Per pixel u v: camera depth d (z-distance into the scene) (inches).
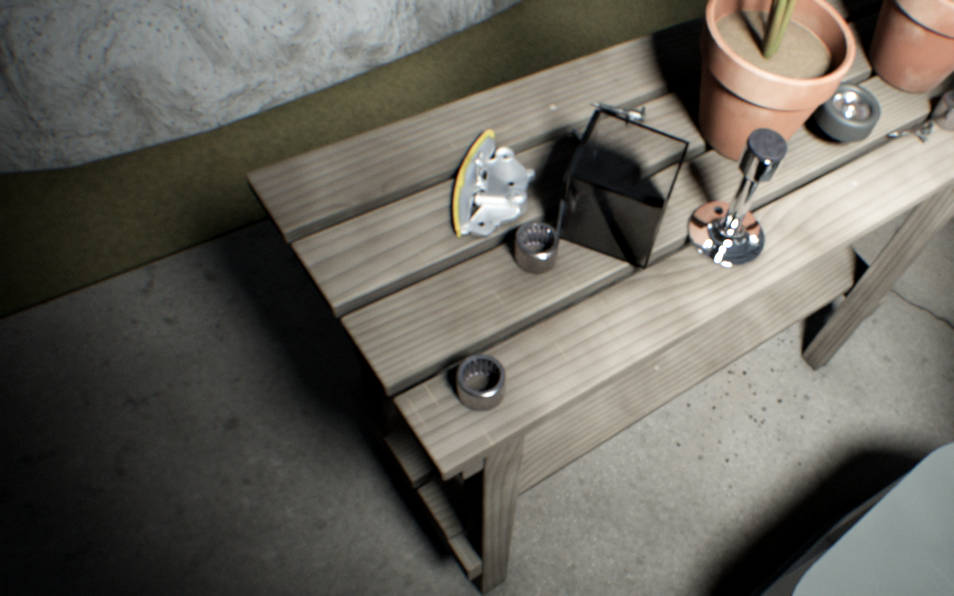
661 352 23.63
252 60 49.93
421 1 56.10
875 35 30.90
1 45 43.57
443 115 25.70
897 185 28.71
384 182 23.90
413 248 22.97
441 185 24.30
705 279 24.71
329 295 21.66
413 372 21.11
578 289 23.56
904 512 33.89
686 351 39.73
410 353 21.33
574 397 21.81
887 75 31.07
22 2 43.73
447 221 23.69
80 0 44.75
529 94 26.99
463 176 24.24
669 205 25.89
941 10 27.32
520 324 22.89
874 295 42.94
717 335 40.61
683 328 23.63
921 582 32.47
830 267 44.54
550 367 22.03
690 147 27.42
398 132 24.96
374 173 23.98
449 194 24.20
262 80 50.83
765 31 24.68
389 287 22.47
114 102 46.52
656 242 25.02
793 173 27.86
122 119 47.10
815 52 25.80
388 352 21.20
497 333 22.39
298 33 51.11
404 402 20.61
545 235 23.46
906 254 39.65
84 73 45.31
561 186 25.30
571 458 35.62
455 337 21.85
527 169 25.35
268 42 50.17
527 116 26.47
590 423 36.65
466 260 23.95
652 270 24.44
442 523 32.97
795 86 23.36
